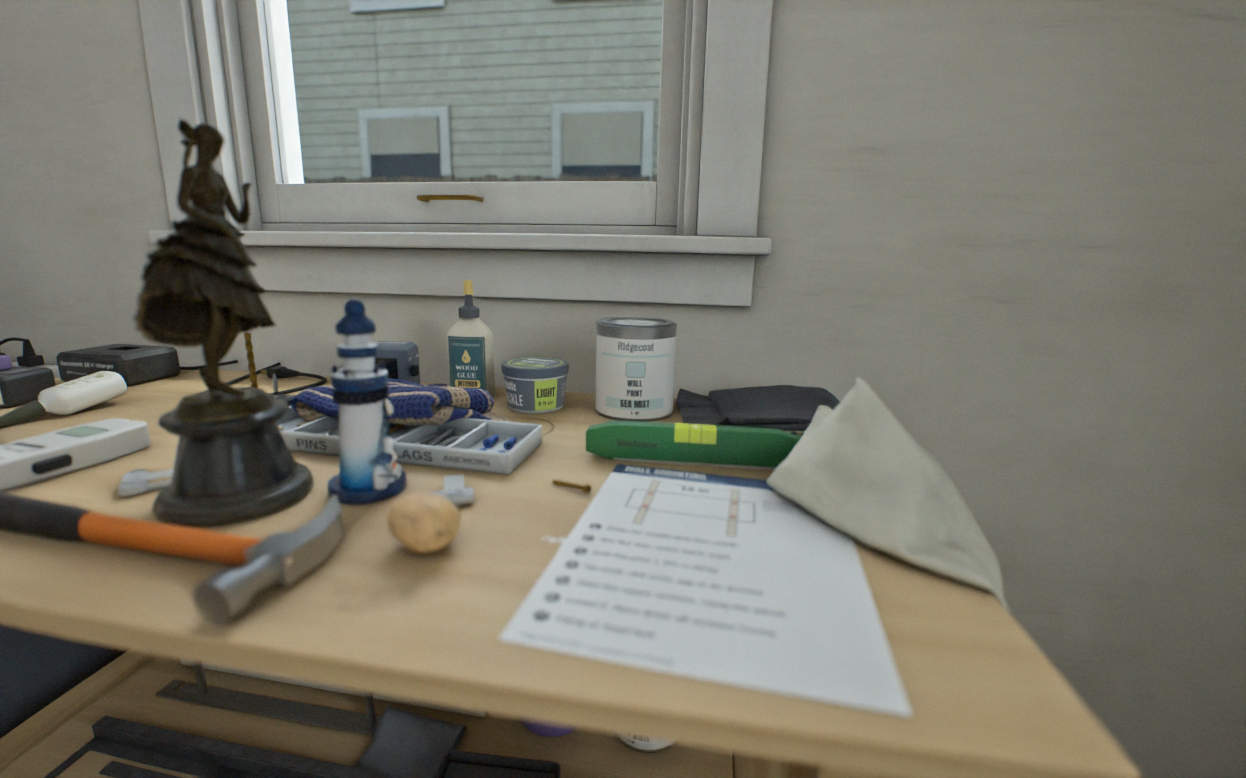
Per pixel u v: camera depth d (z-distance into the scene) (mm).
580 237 819
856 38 738
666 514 462
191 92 896
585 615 330
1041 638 889
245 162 970
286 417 667
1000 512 853
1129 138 712
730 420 653
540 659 293
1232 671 849
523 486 512
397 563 380
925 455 435
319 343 985
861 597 352
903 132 755
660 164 877
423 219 963
